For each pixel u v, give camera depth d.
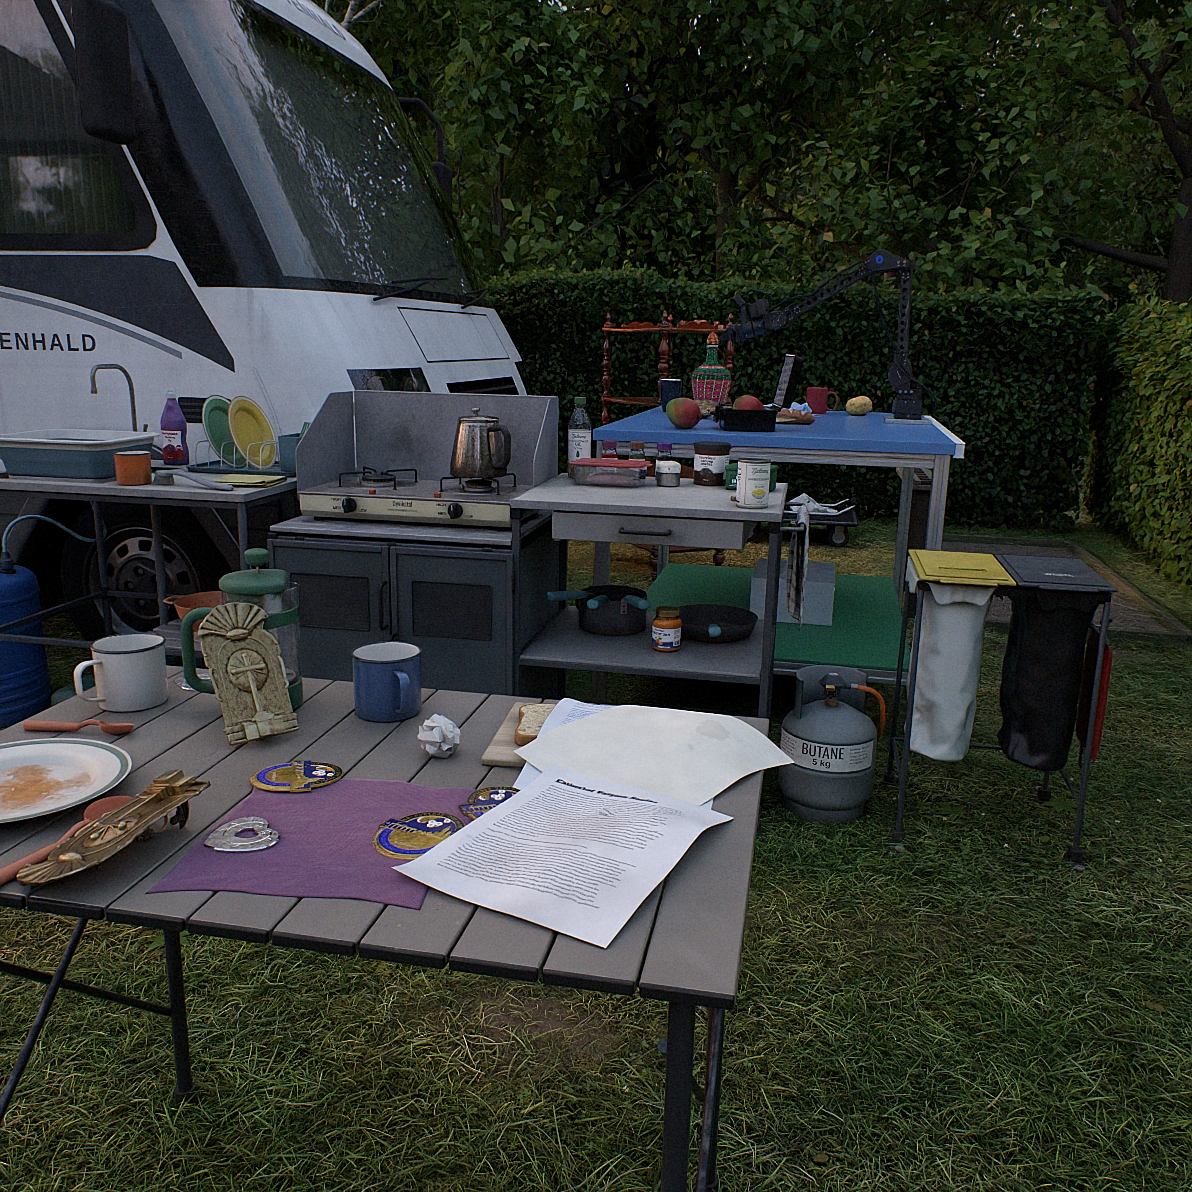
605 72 12.098
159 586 3.081
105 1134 1.546
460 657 2.570
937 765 3.001
